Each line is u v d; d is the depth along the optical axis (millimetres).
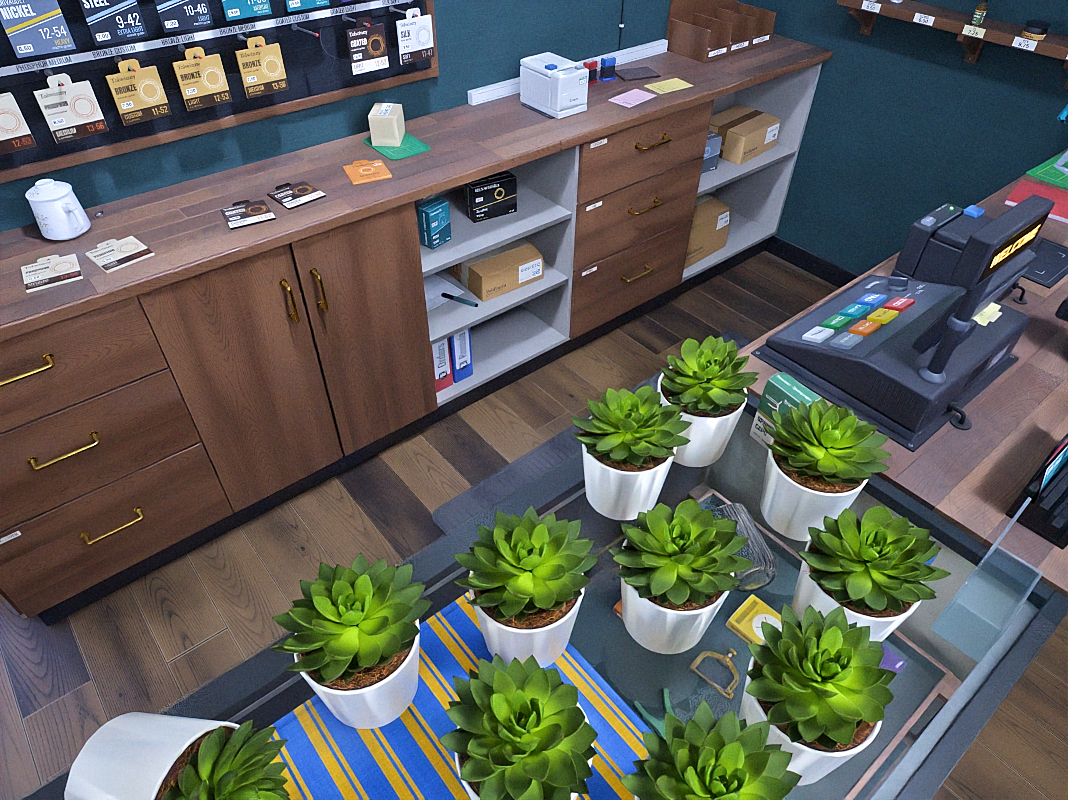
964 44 2278
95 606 1945
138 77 1558
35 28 1390
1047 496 983
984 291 977
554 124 2166
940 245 1360
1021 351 1297
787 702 663
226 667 1824
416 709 797
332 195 1805
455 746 634
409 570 763
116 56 1588
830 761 672
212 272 1614
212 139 1840
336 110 2012
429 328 2263
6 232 1646
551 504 1042
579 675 830
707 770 593
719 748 614
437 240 2132
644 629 823
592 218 2367
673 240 2747
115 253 1574
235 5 1600
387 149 2006
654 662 1104
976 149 2502
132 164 1750
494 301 2378
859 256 3028
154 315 1580
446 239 2163
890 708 1057
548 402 2577
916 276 1423
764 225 3310
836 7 2661
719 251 3142
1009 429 1147
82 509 1724
